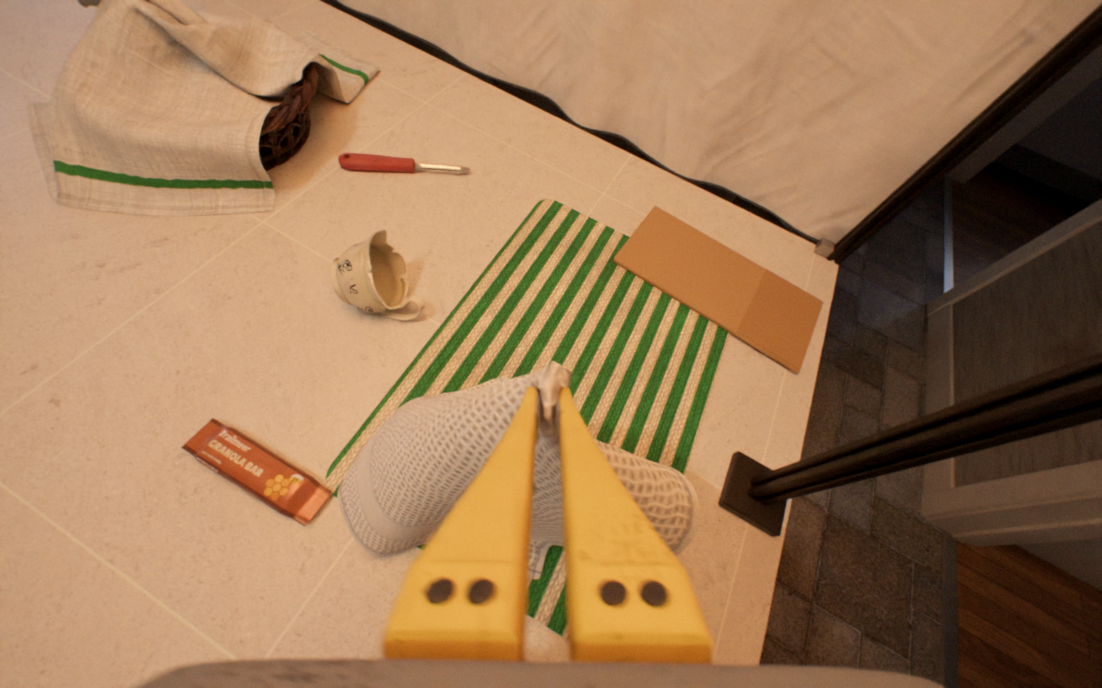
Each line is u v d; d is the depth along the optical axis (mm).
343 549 359
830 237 639
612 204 621
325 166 569
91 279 440
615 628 60
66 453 362
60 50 597
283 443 392
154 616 319
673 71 585
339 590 345
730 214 652
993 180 2292
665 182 665
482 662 53
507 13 639
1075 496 957
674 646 60
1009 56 425
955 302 1608
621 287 542
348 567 354
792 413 495
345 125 614
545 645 349
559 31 633
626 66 611
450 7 675
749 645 372
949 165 485
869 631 1090
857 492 1274
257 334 440
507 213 579
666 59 583
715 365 506
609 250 570
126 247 464
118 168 479
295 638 326
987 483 1137
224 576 338
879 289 1727
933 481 1292
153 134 446
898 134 511
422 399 356
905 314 1679
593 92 647
